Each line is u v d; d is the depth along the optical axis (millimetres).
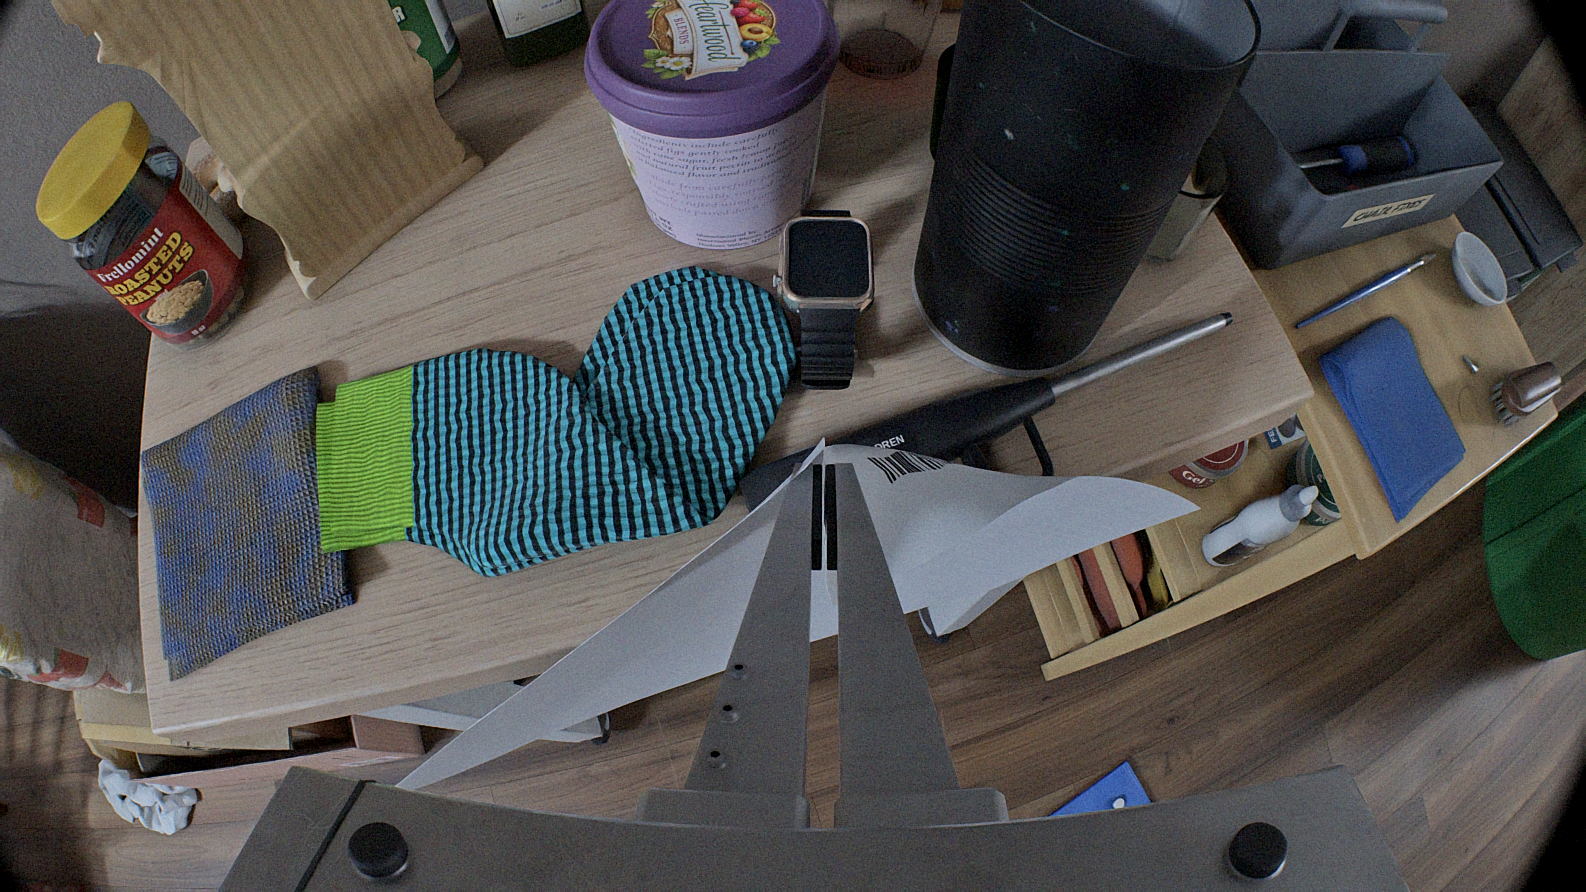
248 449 362
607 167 428
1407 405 433
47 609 587
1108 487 287
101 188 269
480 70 471
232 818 1064
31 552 573
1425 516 408
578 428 345
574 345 384
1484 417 432
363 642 329
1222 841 57
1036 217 265
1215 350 371
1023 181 254
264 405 365
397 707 484
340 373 384
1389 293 476
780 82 298
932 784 90
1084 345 357
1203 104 201
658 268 399
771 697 107
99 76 423
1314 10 500
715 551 206
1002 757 1102
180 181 325
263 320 402
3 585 523
